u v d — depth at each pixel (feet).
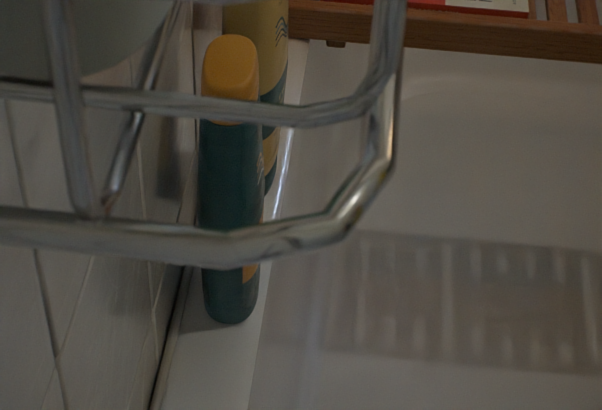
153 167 2.049
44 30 0.423
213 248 0.499
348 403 3.931
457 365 4.068
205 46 2.534
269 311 2.592
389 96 0.577
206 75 2.005
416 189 4.719
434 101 5.141
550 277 4.393
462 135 4.979
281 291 2.870
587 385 4.027
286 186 2.807
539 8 5.088
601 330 4.211
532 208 4.665
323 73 3.820
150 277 2.145
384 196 4.682
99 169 1.621
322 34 3.157
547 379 4.039
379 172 0.538
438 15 3.097
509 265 4.430
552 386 4.018
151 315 2.225
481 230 4.562
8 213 0.507
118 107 0.578
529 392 3.995
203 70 2.019
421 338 4.151
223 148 2.064
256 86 2.047
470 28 3.096
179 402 2.282
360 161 0.546
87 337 1.658
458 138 4.963
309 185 3.626
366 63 4.945
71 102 0.447
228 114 0.573
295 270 3.313
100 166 1.625
